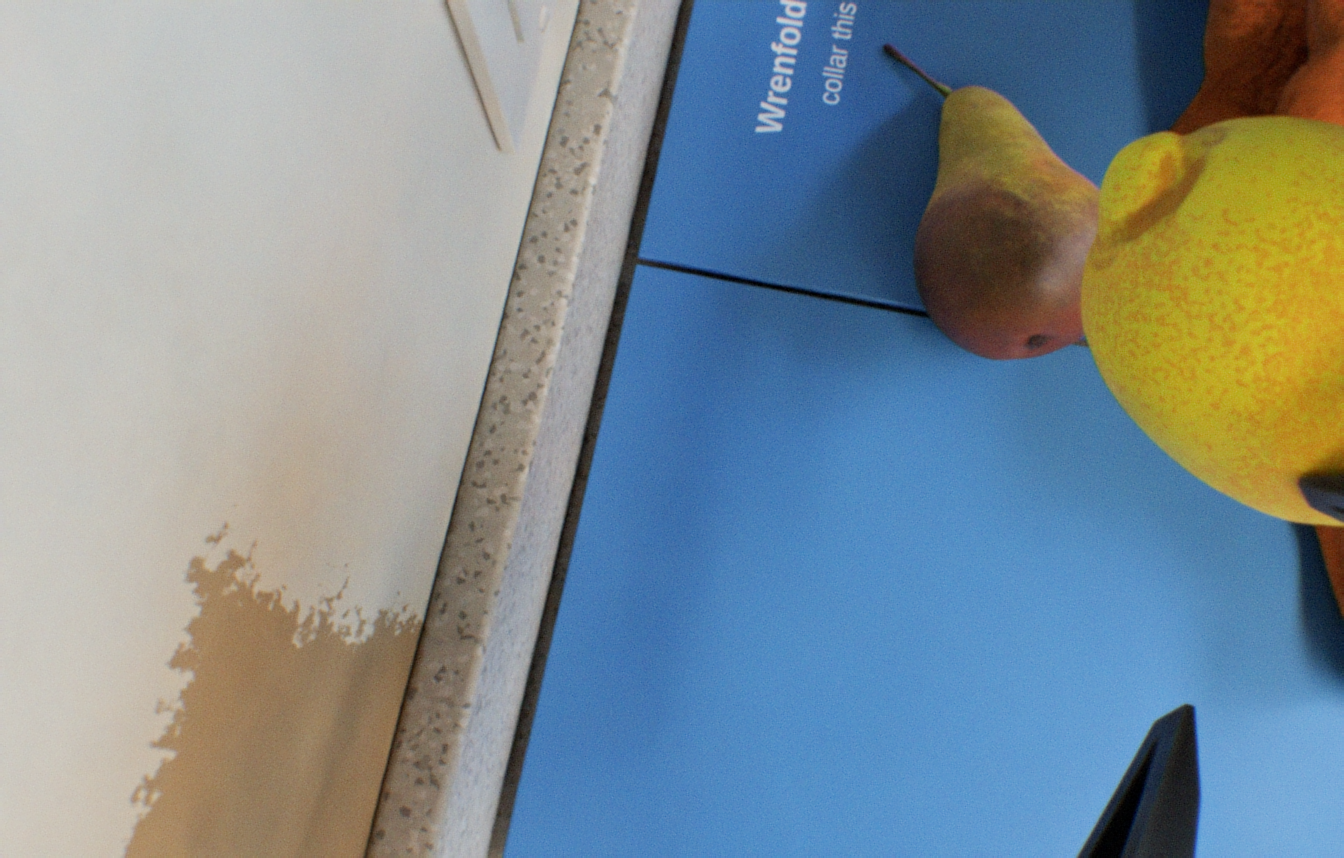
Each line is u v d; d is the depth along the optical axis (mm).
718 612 369
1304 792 356
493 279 286
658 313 395
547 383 298
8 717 110
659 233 402
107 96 108
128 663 135
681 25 436
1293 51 375
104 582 126
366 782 259
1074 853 352
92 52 104
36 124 98
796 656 366
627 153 364
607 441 383
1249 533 376
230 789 176
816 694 363
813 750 359
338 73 164
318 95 159
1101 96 415
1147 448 383
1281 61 380
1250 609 370
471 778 299
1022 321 341
